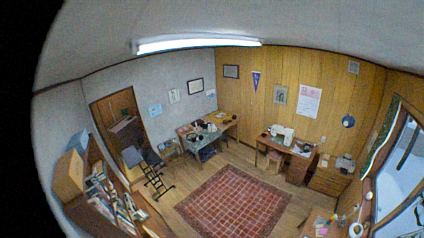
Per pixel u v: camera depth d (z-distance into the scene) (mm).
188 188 2285
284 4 284
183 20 409
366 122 1595
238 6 325
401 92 732
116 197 680
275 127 2377
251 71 2655
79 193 200
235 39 1098
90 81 1031
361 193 1096
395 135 857
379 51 488
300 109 2317
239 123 3437
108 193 556
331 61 1674
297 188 2319
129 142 2596
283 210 1913
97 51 329
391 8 80
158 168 2628
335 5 202
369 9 140
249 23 582
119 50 577
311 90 2065
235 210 1945
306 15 349
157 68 2073
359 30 314
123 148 2387
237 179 2578
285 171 2750
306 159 2012
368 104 1499
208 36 847
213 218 1773
